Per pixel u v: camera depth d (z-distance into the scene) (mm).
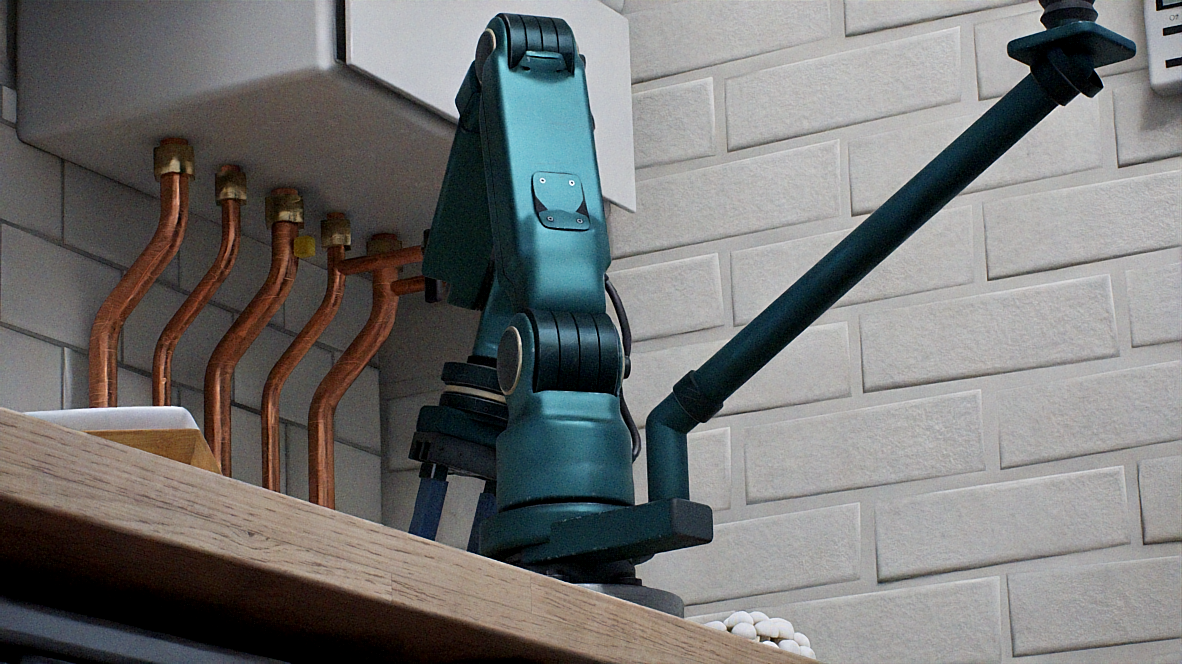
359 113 2490
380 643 1798
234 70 2437
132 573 1589
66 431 1471
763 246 2801
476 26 2566
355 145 2562
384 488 2925
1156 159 2652
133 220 2642
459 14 2545
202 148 2555
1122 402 2623
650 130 2874
